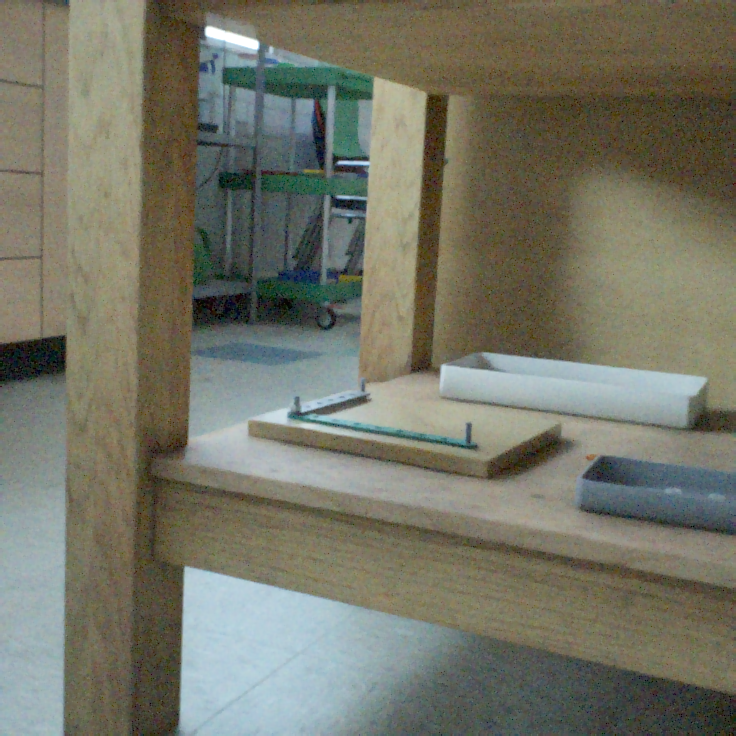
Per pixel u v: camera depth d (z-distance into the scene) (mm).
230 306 4163
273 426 896
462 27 756
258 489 783
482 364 1237
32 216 2306
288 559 789
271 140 4122
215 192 3997
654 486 800
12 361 2402
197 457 825
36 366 2474
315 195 4489
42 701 937
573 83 1057
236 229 4025
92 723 861
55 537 1369
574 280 1293
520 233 1314
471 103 1321
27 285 2317
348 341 3363
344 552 768
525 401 1091
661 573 663
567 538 686
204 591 1214
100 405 817
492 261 1334
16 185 2253
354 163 4086
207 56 3496
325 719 933
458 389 1118
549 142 1285
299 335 3441
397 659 1063
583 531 691
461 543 727
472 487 783
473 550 724
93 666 853
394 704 968
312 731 911
